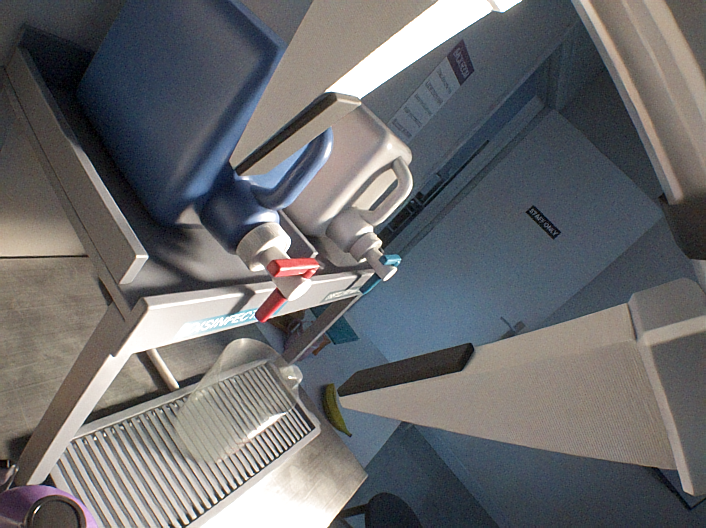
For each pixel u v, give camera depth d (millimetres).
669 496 2179
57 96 392
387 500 1427
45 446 334
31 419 433
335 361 1308
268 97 83
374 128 527
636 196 2065
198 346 718
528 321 2327
